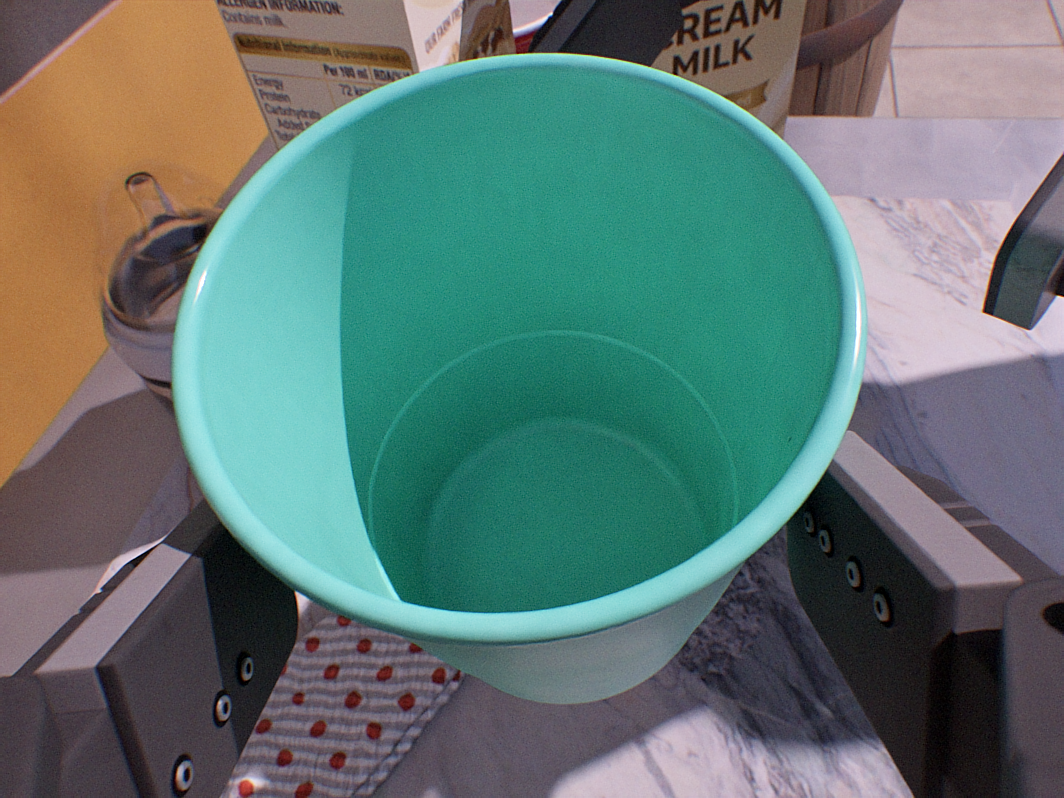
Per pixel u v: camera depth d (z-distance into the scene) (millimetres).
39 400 531
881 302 384
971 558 63
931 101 1850
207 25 658
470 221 124
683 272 122
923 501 73
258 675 89
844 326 79
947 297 381
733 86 304
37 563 343
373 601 71
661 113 100
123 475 369
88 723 62
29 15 497
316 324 115
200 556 80
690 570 69
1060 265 103
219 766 78
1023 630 52
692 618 101
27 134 502
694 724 269
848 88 1012
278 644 96
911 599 64
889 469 80
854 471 81
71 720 63
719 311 120
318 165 101
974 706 59
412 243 122
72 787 59
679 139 101
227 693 81
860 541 74
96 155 557
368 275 120
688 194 108
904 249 406
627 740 268
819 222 85
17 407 515
